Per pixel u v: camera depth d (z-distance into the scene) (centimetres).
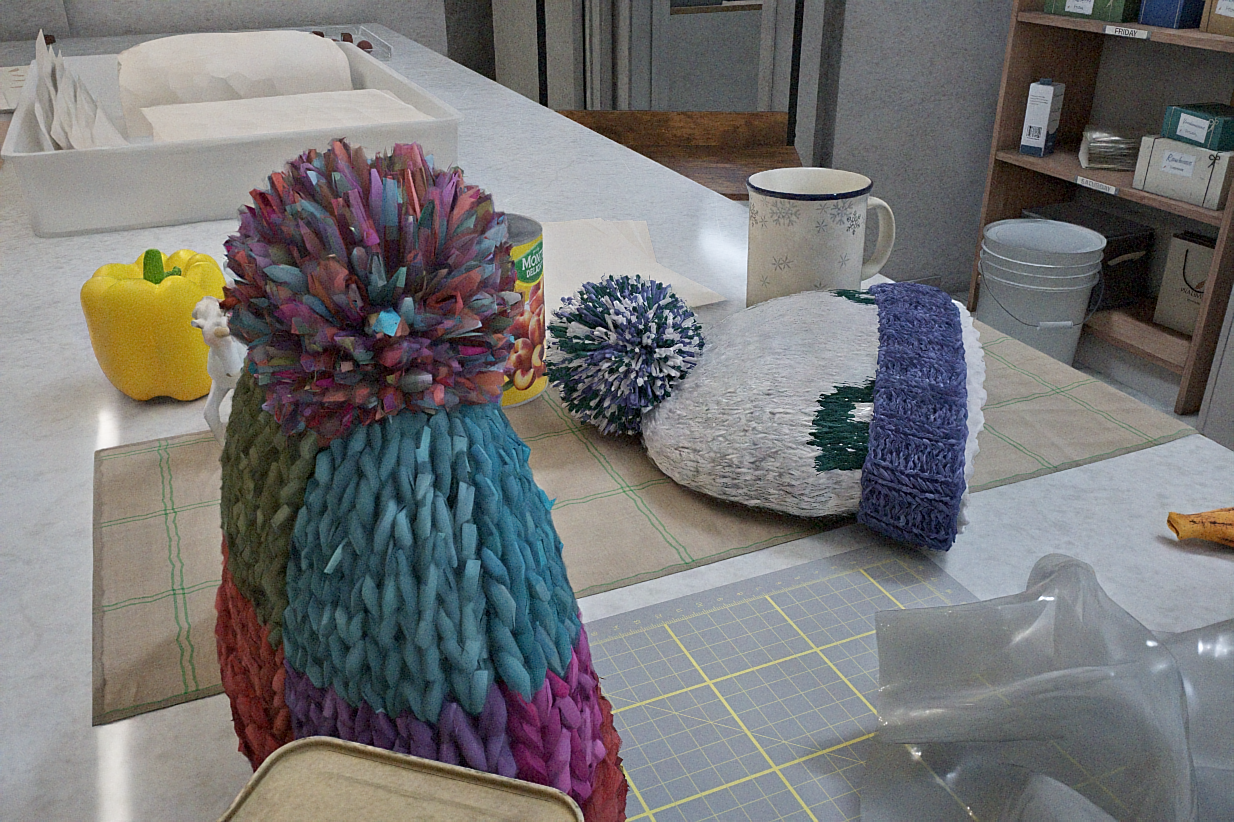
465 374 31.1
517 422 63.1
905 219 327.4
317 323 28.0
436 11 247.1
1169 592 48.1
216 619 46.4
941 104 315.4
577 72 436.6
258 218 30.3
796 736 39.7
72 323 77.6
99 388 67.7
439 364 29.5
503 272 31.1
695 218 101.3
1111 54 308.2
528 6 464.9
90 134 108.6
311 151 30.2
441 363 29.7
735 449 51.9
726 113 228.8
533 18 462.5
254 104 118.0
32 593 48.2
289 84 138.1
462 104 152.9
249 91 136.0
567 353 57.4
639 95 415.4
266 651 33.2
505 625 29.1
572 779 31.0
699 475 53.4
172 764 38.9
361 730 29.9
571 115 230.8
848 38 293.8
